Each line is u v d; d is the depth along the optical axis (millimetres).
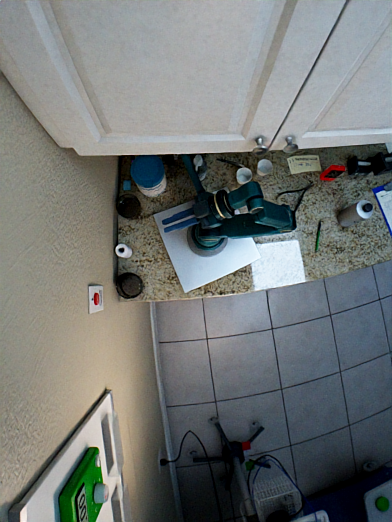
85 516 185
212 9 278
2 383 200
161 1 258
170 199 1034
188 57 333
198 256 932
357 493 804
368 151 1330
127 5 254
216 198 621
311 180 1191
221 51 333
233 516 806
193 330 1468
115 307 762
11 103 343
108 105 389
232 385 1311
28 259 345
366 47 368
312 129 563
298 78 398
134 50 308
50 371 310
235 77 379
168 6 265
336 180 1212
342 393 1346
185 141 517
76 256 541
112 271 805
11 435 174
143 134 489
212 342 1447
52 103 360
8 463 150
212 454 1032
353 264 1018
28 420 213
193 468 961
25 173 375
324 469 1028
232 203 616
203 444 1063
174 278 882
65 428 282
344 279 1805
